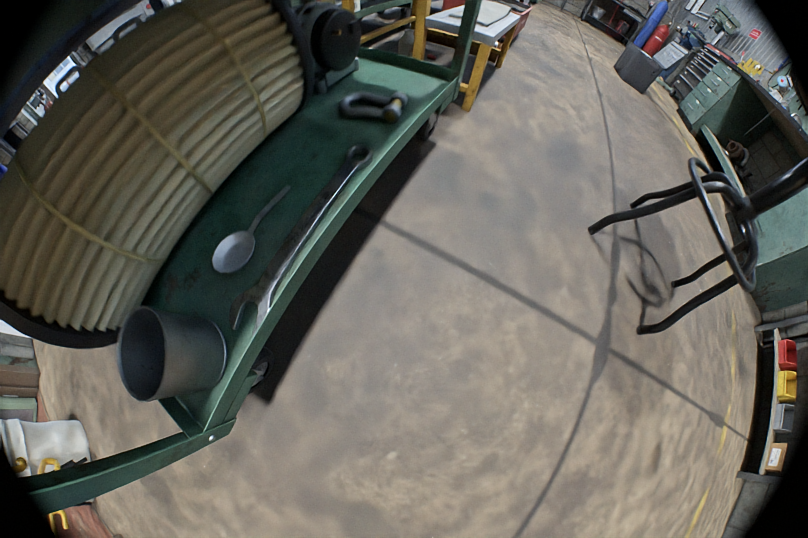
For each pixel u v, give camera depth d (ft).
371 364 1.269
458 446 1.112
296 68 0.781
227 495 0.863
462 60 1.151
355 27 1.006
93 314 0.384
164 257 0.733
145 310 0.507
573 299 1.453
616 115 2.613
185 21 0.340
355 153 1.083
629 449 1.020
